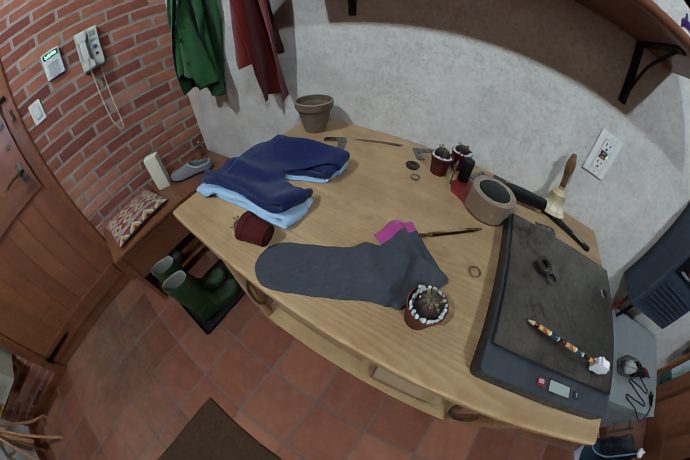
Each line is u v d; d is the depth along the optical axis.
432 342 0.273
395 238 0.372
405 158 0.543
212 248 0.378
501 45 0.295
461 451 0.637
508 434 0.637
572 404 0.152
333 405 0.829
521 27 0.237
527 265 0.295
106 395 0.673
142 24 0.536
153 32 0.619
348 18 0.423
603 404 0.129
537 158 0.415
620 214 0.307
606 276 0.262
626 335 0.329
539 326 0.225
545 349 0.209
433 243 0.377
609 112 0.213
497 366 0.213
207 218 0.423
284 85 0.665
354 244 0.378
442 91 0.458
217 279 1.168
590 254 0.345
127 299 1.095
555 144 0.361
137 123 0.855
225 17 0.548
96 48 0.401
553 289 0.264
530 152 0.419
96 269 0.912
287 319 0.938
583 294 0.249
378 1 0.354
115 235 0.789
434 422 0.749
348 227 0.401
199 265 1.281
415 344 0.273
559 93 0.281
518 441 0.598
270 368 0.930
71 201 0.650
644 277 0.253
